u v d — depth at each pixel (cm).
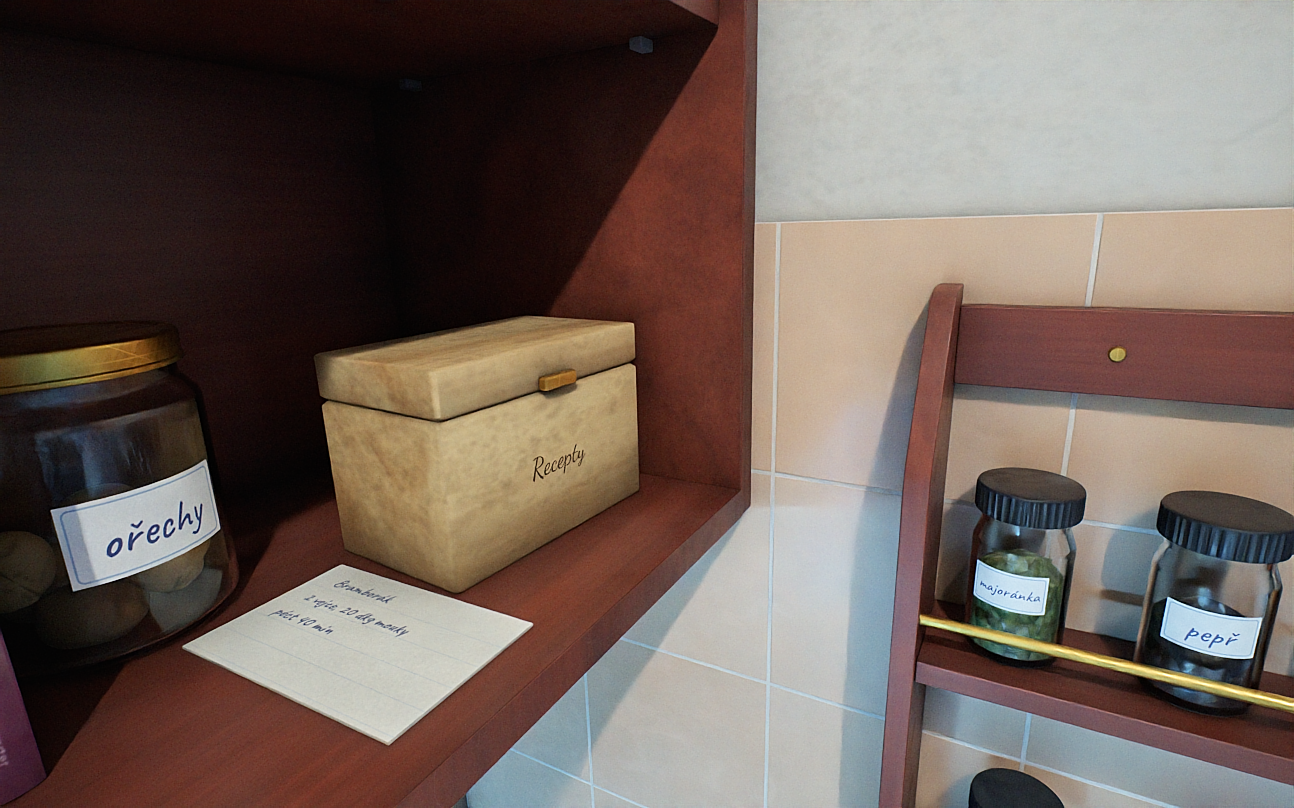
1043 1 31.8
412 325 54.1
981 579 34.3
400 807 20.7
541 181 45.0
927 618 34.3
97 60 36.1
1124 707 31.3
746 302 40.7
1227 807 35.8
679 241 41.2
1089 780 38.9
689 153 39.6
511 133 45.2
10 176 33.6
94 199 36.6
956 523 39.0
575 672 28.5
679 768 54.1
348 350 34.8
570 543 36.9
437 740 23.1
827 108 37.5
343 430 34.2
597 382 38.6
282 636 29.1
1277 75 28.6
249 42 36.6
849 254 38.2
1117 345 32.1
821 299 39.6
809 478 42.7
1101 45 31.2
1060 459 35.6
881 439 39.9
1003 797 38.0
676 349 43.1
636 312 43.9
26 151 34.0
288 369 47.2
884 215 37.4
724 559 47.2
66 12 30.8
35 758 21.7
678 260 41.6
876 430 39.9
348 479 35.0
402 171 50.7
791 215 39.8
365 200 51.0
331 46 38.0
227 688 26.1
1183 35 29.7
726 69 37.4
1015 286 34.7
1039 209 33.9
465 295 50.6
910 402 38.6
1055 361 33.5
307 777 21.7
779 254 40.1
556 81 42.6
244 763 22.4
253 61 40.8
